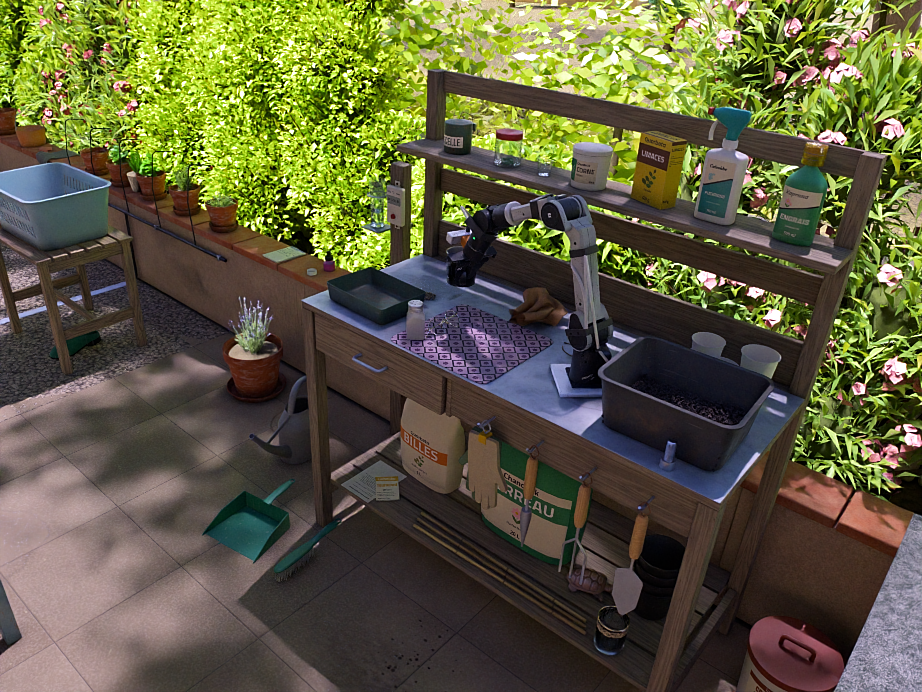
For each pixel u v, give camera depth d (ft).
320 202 13.101
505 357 6.074
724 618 6.741
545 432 5.492
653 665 5.499
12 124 15.997
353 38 10.876
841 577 6.365
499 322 6.622
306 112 11.445
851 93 6.317
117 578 7.349
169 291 12.948
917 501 8.937
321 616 7.070
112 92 14.748
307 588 7.365
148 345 11.453
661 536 6.390
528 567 6.877
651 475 4.888
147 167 12.304
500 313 6.800
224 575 7.459
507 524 7.078
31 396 10.082
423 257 7.896
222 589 7.298
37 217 9.685
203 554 7.696
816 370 5.637
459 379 5.807
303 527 8.120
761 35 6.701
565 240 8.836
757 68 7.306
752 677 6.129
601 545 7.171
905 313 6.985
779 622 6.363
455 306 6.887
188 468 8.906
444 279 7.415
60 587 7.207
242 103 12.753
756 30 6.950
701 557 4.849
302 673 6.509
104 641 6.689
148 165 12.337
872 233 7.389
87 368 10.783
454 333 6.401
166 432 9.516
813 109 6.905
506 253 7.336
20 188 10.824
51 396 10.105
